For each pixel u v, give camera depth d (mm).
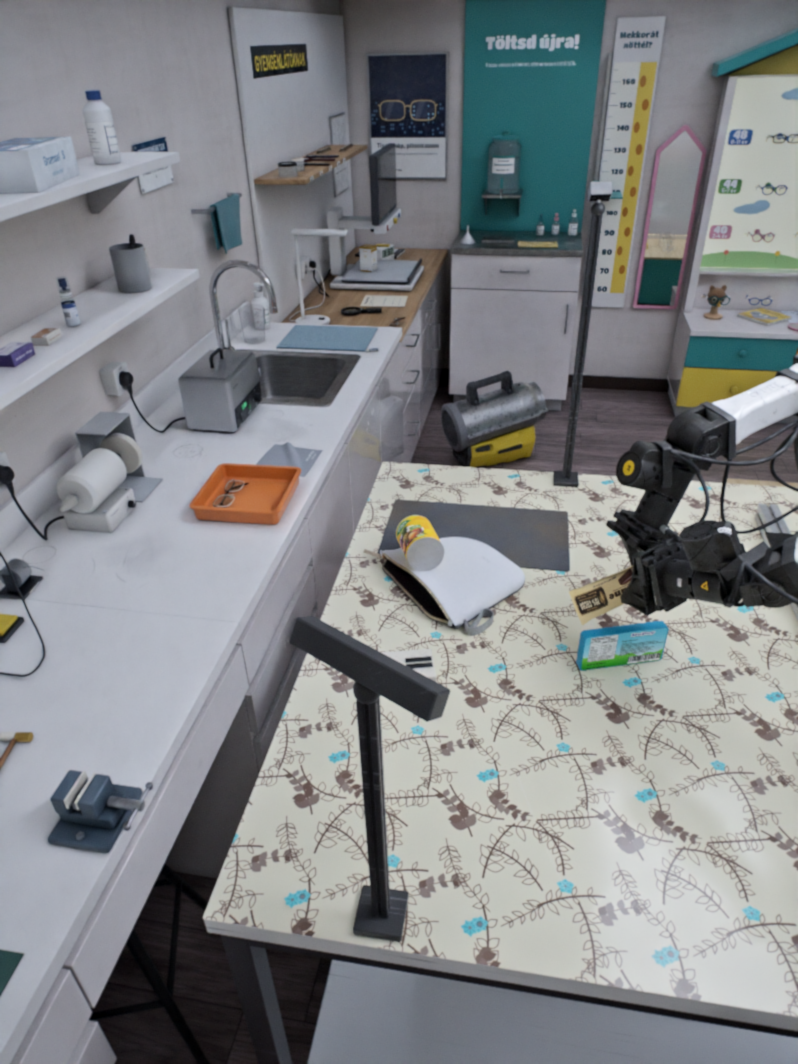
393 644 1344
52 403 1740
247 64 2607
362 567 1542
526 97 3728
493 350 4067
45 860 986
